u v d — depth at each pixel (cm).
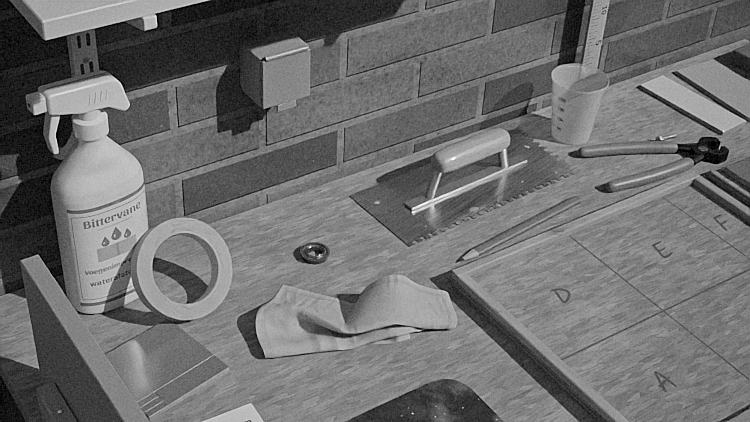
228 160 133.3
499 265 130.2
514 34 149.3
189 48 121.9
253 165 135.9
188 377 115.0
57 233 118.2
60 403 106.3
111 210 115.8
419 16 138.1
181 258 130.9
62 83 108.7
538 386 116.7
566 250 132.8
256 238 134.4
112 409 91.8
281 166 138.6
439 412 113.0
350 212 139.1
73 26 92.1
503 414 113.5
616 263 131.3
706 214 139.5
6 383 116.2
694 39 172.3
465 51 145.9
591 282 128.4
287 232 135.5
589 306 125.1
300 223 137.0
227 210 137.5
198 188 133.0
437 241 135.2
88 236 116.1
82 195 113.2
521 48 151.5
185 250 132.1
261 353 119.1
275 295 126.4
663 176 146.2
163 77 122.0
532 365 119.2
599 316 123.9
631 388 115.4
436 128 150.6
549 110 159.7
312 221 137.4
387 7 134.5
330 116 138.7
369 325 118.8
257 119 132.5
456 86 148.4
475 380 117.1
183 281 127.8
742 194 143.6
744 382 116.6
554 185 145.2
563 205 140.6
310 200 140.8
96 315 122.8
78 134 111.7
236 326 122.2
